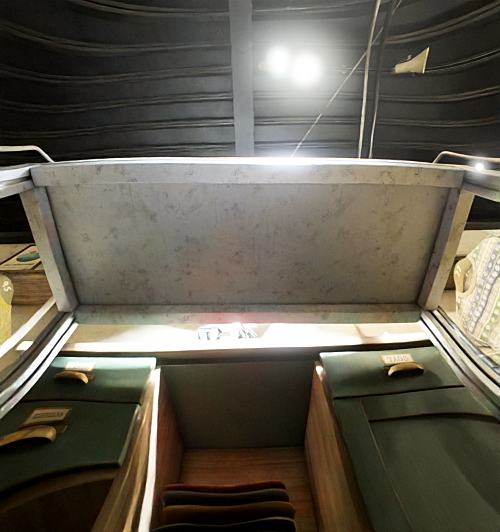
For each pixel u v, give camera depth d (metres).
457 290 1.239
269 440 0.847
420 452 0.470
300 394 0.747
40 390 0.593
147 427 0.575
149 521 0.564
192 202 0.576
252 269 0.652
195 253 0.630
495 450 0.486
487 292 1.050
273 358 0.699
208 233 0.608
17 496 0.466
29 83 2.249
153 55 2.163
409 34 2.073
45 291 1.560
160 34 2.098
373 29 2.006
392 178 0.523
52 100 2.293
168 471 0.686
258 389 0.735
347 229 0.609
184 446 0.860
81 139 2.448
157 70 2.217
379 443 0.487
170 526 0.433
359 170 0.515
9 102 2.248
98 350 0.695
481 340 1.083
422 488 0.430
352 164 0.511
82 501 0.481
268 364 0.693
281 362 0.691
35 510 0.471
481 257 1.082
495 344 1.027
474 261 1.121
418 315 0.675
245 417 0.789
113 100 2.294
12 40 2.157
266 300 0.693
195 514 0.447
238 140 2.195
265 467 0.811
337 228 0.608
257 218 0.594
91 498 0.480
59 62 2.181
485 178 0.471
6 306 1.175
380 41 2.041
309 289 0.680
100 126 2.367
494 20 2.165
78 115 2.352
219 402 0.757
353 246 0.628
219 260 0.639
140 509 0.518
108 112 2.354
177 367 0.693
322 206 0.585
